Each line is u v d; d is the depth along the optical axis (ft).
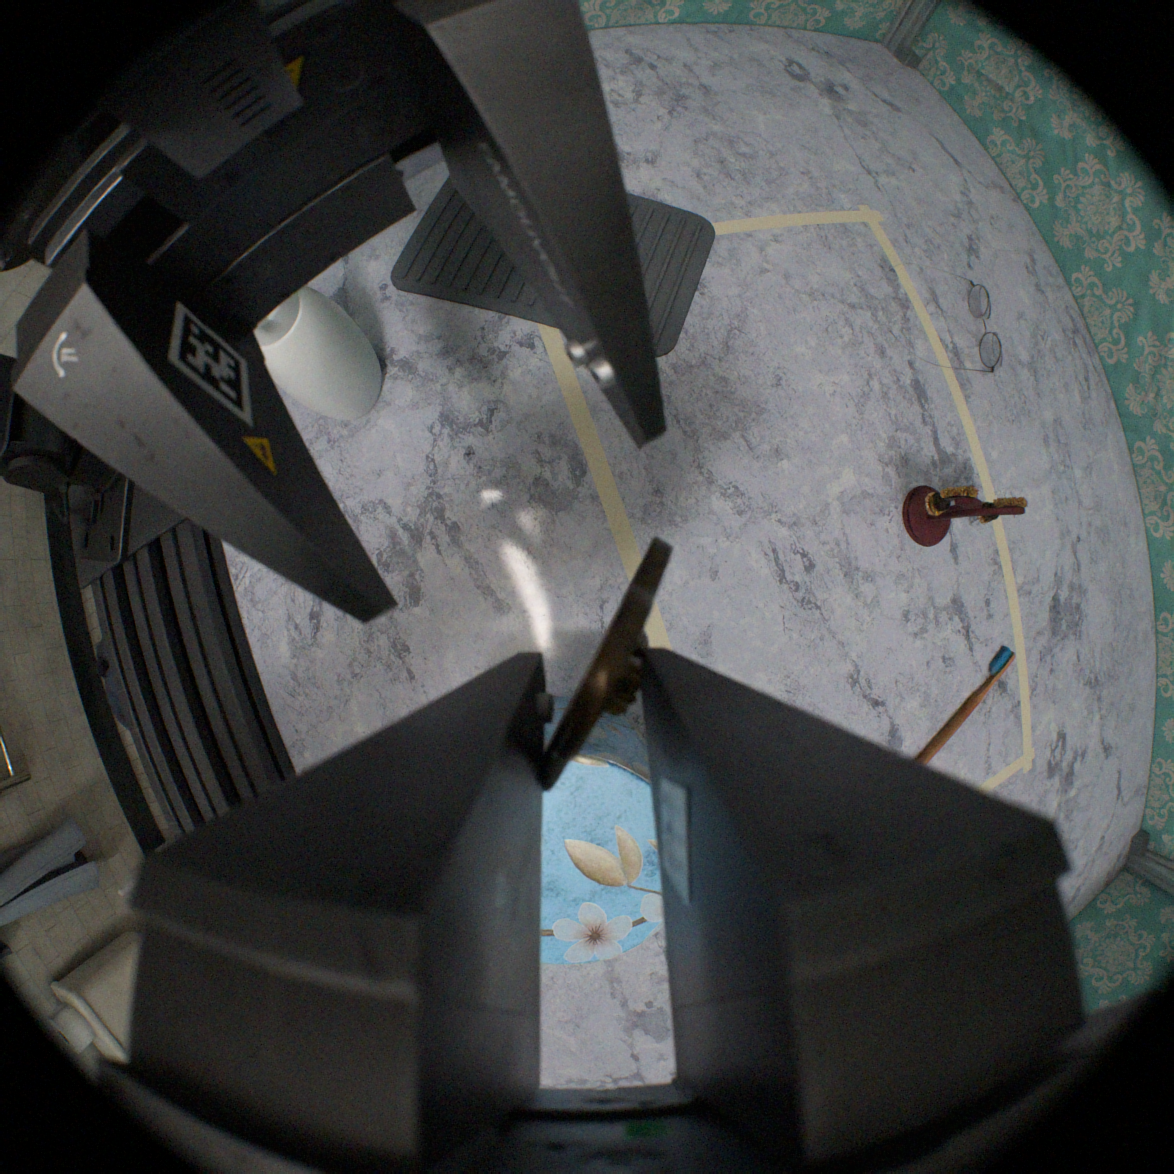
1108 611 1.219
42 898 1.838
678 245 1.164
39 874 1.896
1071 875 1.265
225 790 1.120
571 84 0.174
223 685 1.087
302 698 1.222
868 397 1.193
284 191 0.245
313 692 1.221
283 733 1.226
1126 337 0.986
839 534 1.207
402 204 0.337
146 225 0.203
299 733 1.226
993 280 1.172
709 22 1.113
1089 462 1.197
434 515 1.204
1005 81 0.751
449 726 0.211
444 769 0.165
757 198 1.167
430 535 1.206
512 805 0.207
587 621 1.215
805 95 1.142
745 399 1.194
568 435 1.197
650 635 1.216
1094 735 1.238
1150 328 0.844
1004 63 0.675
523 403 1.194
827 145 1.154
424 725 0.212
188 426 0.215
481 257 1.159
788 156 1.158
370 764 0.166
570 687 1.221
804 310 1.183
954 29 0.731
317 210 0.283
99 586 1.078
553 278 0.279
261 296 0.332
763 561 1.210
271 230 0.273
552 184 0.211
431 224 1.153
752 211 1.170
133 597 1.077
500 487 1.202
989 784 1.238
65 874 2.204
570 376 1.191
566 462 1.200
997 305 1.176
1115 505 1.203
